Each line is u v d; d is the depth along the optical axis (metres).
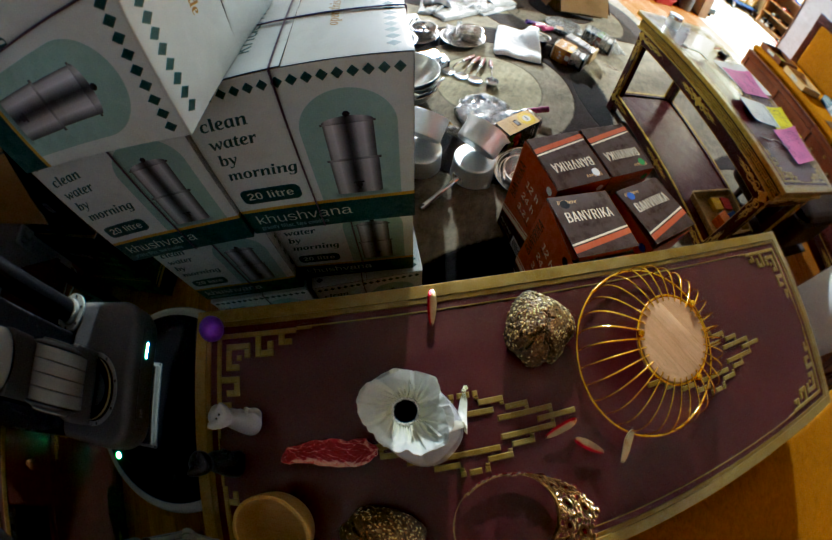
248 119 0.366
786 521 0.452
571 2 2.104
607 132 0.976
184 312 0.891
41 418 0.378
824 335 0.715
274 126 0.384
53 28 0.136
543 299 0.527
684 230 0.867
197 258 0.665
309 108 0.371
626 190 0.881
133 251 0.529
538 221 0.932
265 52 0.329
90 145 0.255
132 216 0.451
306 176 0.473
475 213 1.353
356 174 0.489
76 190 0.361
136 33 0.170
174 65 0.225
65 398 0.356
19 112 0.187
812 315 0.766
